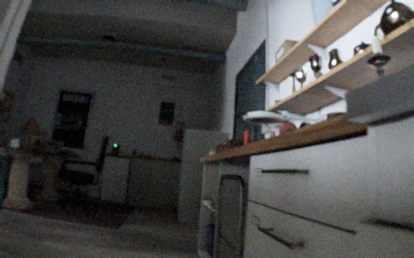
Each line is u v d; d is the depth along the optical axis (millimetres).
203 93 5302
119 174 4169
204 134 3418
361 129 328
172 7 3572
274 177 646
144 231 2536
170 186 4295
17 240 1501
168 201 4299
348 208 352
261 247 655
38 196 3241
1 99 3634
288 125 731
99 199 4009
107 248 1811
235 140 1279
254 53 2734
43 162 4386
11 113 4024
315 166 466
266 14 2417
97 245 1837
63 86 4745
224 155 1150
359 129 331
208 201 1793
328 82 1015
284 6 2011
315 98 1243
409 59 703
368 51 720
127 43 3971
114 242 1998
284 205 568
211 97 5320
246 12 3245
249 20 3068
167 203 4289
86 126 4692
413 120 215
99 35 3933
